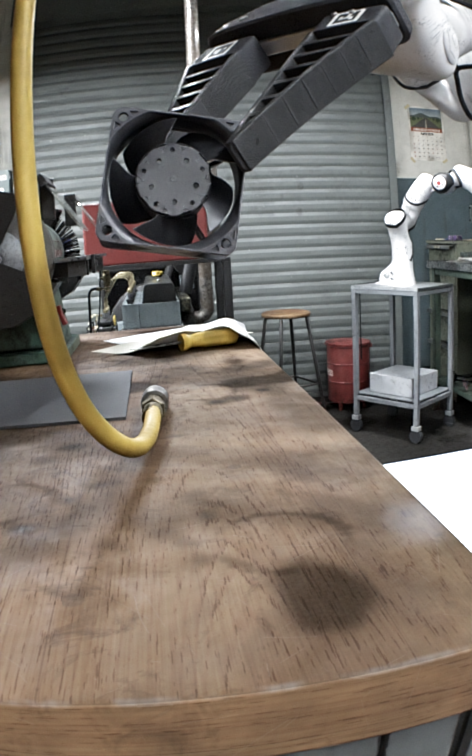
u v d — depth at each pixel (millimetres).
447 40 406
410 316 4294
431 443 3161
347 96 3894
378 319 4201
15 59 293
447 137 4061
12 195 721
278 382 666
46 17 3333
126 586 276
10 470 436
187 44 2443
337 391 3860
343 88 264
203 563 296
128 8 3396
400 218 3096
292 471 410
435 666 209
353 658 214
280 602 258
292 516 343
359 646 221
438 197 4144
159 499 376
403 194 4110
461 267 3181
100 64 3661
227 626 242
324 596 259
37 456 466
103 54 3648
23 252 317
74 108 3695
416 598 250
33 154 309
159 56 3698
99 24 3591
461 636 217
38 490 397
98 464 443
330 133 3933
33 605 259
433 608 240
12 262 749
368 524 325
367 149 3978
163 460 446
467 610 235
